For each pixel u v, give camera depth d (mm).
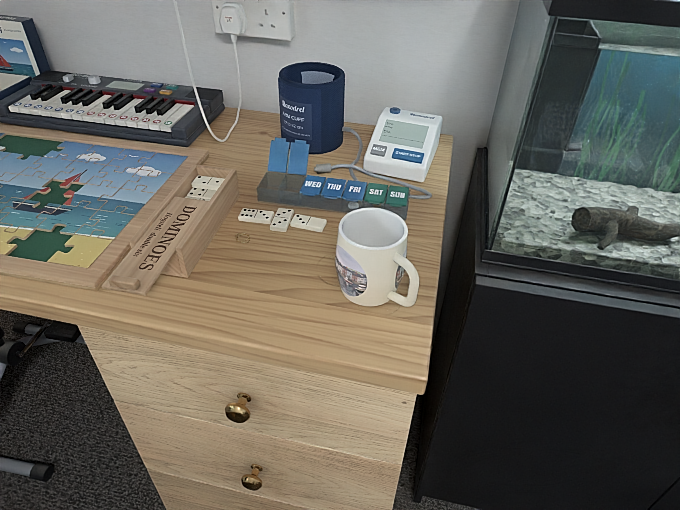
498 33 830
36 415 1265
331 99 811
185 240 595
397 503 1124
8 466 1131
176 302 581
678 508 881
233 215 718
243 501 868
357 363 521
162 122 862
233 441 732
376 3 842
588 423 785
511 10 804
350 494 759
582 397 749
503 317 681
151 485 1138
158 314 565
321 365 530
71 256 622
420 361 525
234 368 608
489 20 821
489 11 812
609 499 910
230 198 719
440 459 949
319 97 796
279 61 943
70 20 983
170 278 612
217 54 961
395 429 616
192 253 616
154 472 872
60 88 947
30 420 1253
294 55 930
